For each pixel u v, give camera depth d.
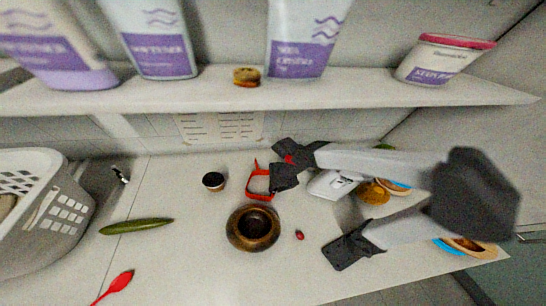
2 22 0.180
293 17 0.262
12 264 0.304
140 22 0.233
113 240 0.452
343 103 0.310
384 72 0.462
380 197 0.534
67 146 0.582
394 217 0.312
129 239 0.456
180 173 0.633
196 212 0.526
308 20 0.268
